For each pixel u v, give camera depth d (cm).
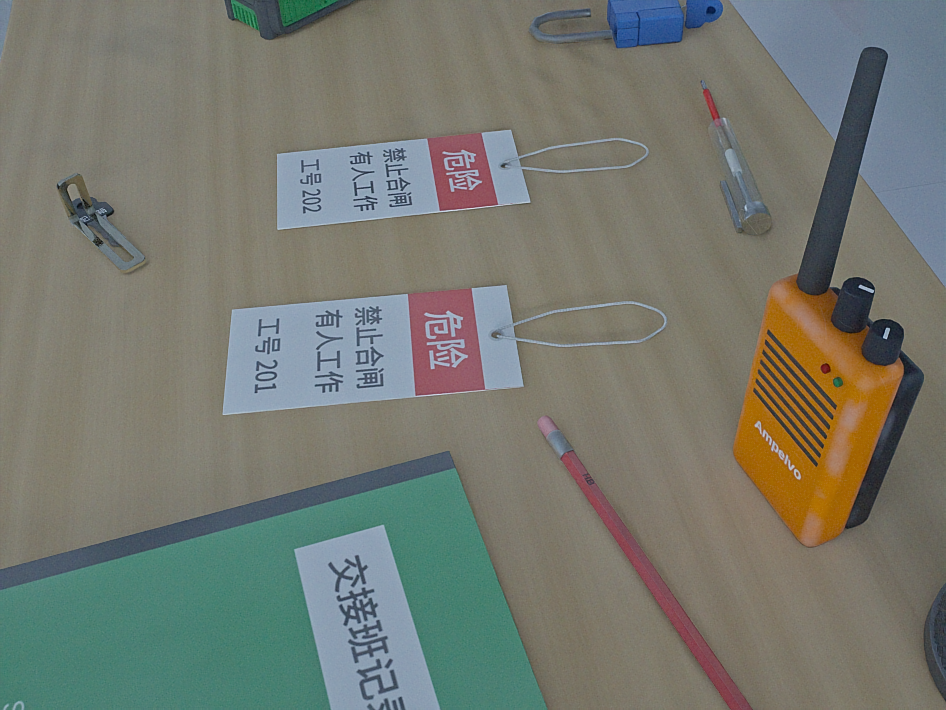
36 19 75.3
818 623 41.0
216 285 55.4
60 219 59.6
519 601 42.1
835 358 36.8
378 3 75.5
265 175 61.9
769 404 41.8
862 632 40.7
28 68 70.8
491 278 55.2
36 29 74.4
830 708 38.7
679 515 44.7
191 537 43.7
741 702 38.2
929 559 42.8
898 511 44.5
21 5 76.8
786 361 39.7
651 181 60.4
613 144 63.0
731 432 47.7
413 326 52.7
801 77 211.9
